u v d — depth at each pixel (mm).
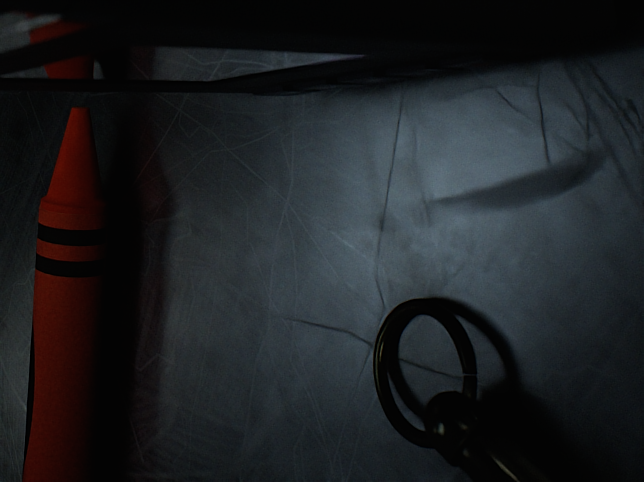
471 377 126
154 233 186
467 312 133
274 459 158
